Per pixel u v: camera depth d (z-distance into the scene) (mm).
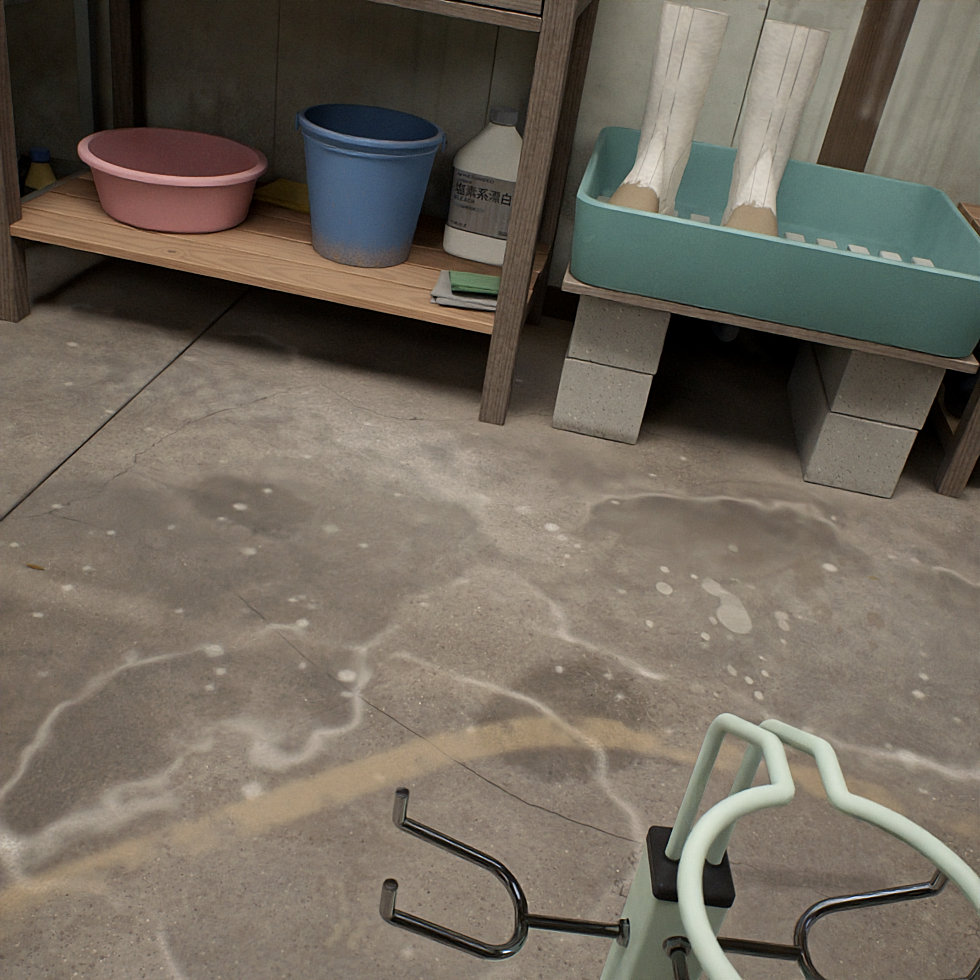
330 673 1224
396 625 1316
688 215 1989
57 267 2102
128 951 898
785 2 1885
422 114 2091
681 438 1867
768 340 2198
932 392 1678
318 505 1518
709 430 1911
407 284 1819
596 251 1582
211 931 925
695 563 1534
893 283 1527
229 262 1782
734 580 1511
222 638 1249
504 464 1697
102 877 955
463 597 1384
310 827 1035
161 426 1640
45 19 2124
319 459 1626
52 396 1669
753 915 1024
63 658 1182
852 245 1877
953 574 1612
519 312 1697
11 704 1113
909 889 739
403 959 930
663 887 656
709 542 1588
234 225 1920
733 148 1995
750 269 1554
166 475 1526
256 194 2111
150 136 2006
